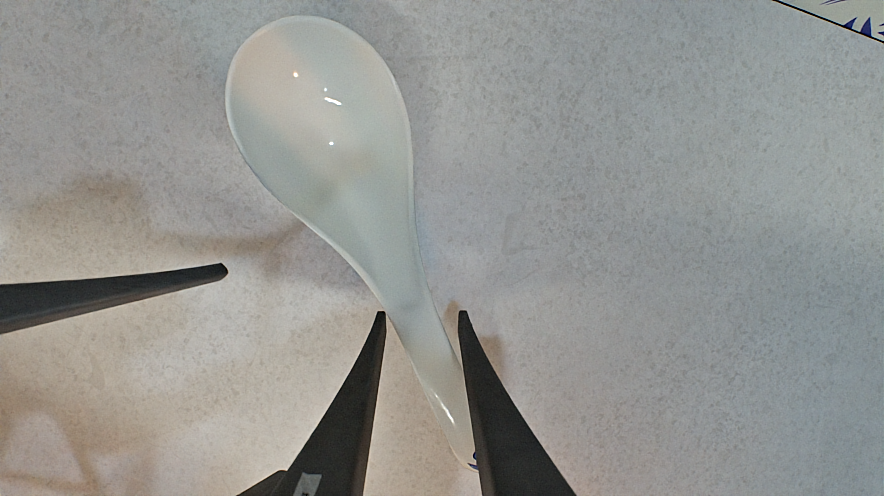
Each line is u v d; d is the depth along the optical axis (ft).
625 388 0.577
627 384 0.576
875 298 0.590
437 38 0.502
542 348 0.560
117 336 0.516
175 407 0.533
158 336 0.520
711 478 0.605
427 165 0.519
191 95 0.489
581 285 0.554
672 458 0.596
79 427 0.526
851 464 0.621
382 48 0.499
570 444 0.581
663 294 0.564
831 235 0.573
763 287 0.574
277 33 0.389
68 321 0.510
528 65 0.514
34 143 0.482
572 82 0.520
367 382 0.354
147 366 0.524
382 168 0.492
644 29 0.519
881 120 0.558
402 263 0.474
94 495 0.539
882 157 0.564
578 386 0.571
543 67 0.515
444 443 0.566
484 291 0.545
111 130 0.487
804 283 0.578
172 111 0.489
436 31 0.501
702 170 0.547
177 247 0.509
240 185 0.506
